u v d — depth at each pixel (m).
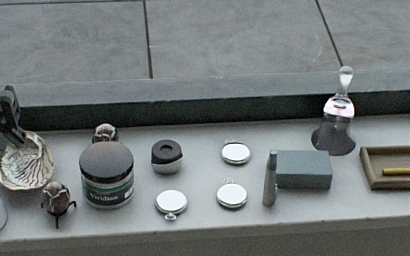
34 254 1.281
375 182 1.305
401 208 1.288
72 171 1.328
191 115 1.411
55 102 1.371
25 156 1.340
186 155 1.366
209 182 1.319
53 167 1.287
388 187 1.314
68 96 1.384
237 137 1.405
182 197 1.274
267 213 1.271
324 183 1.304
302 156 1.322
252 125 1.430
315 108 1.432
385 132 1.427
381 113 1.459
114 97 1.386
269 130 1.421
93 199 1.254
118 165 1.235
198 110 1.405
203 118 1.419
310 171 1.295
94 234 1.227
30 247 1.227
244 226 1.251
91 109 1.377
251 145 1.390
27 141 1.358
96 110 1.379
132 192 1.279
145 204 1.277
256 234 1.265
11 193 1.285
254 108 1.416
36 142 1.340
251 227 1.253
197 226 1.245
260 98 1.402
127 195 1.265
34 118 1.376
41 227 1.233
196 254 1.326
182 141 1.392
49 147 1.327
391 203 1.296
